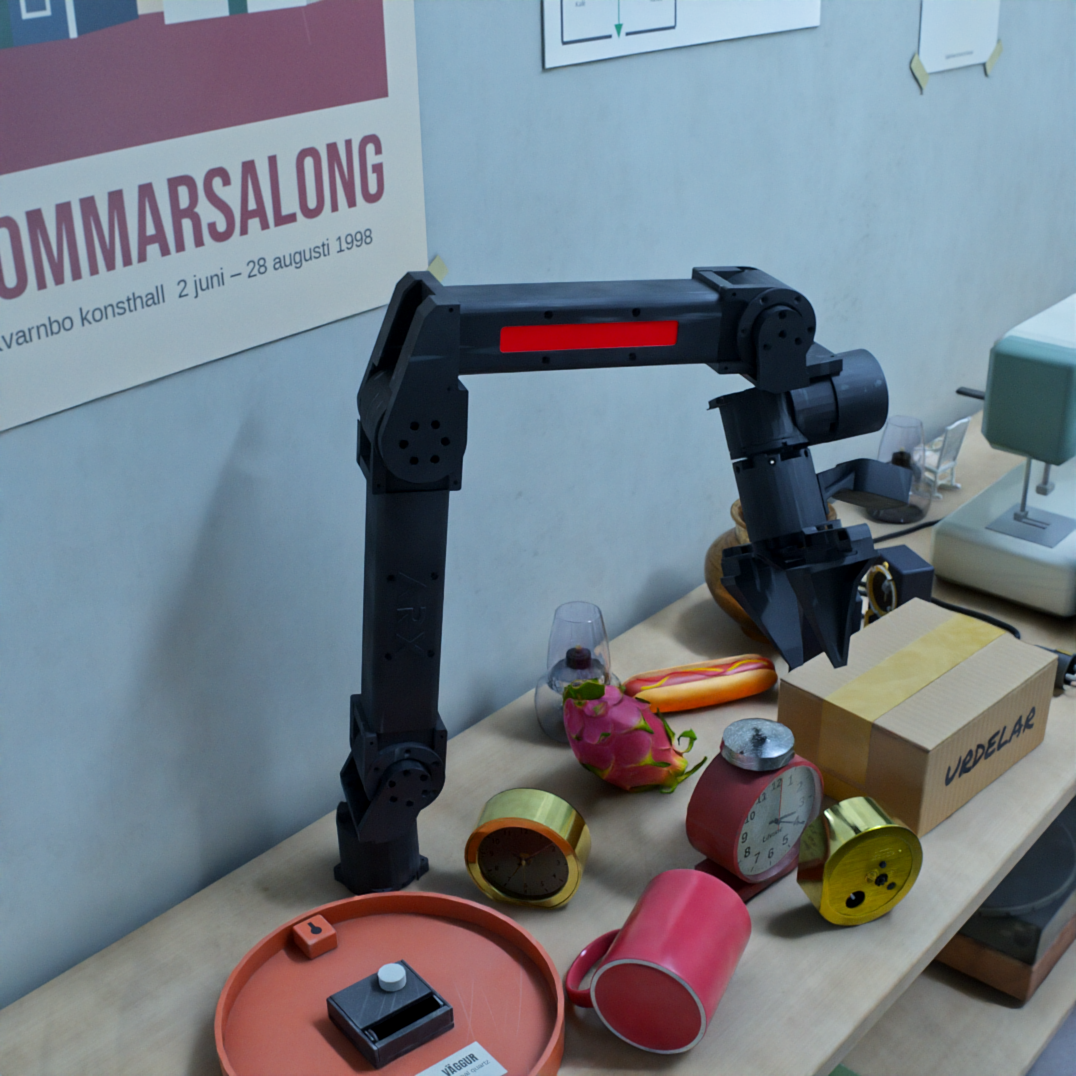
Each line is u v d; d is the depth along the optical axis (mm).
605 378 1275
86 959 992
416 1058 880
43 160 802
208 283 918
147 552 949
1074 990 1597
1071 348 1285
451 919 1000
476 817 1135
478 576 1222
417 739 1001
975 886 1033
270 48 897
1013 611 1408
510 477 1215
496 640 1268
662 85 1213
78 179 823
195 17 848
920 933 991
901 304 1673
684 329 917
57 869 967
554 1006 919
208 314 926
